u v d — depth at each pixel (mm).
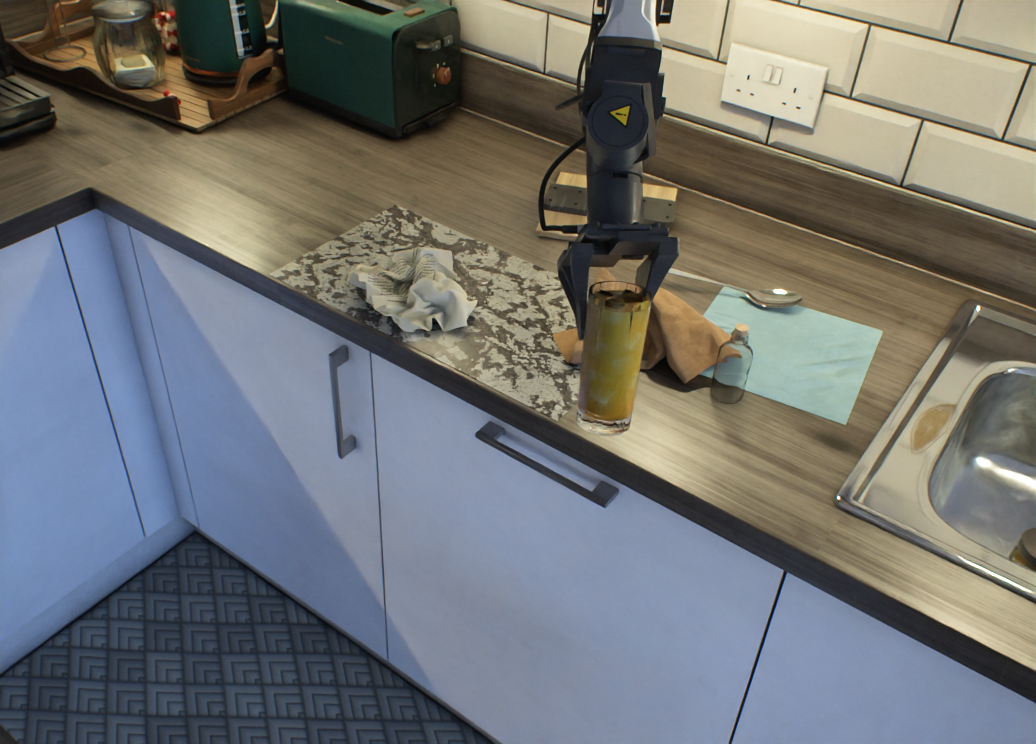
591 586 1249
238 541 1856
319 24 1615
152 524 1914
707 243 1434
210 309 1486
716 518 1018
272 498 1680
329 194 1495
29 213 1409
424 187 1529
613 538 1174
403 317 1238
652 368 1192
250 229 1402
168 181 1499
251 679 1849
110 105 1699
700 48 1445
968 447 1288
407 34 1555
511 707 1532
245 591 2002
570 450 1106
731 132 1485
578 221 1446
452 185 1539
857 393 1171
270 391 1502
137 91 1725
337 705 1813
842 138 1383
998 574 954
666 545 1122
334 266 1336
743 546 1015
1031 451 1286
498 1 1624
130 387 1726
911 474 1071
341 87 1657
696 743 1279
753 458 1073
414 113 1646
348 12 1584
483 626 1463
